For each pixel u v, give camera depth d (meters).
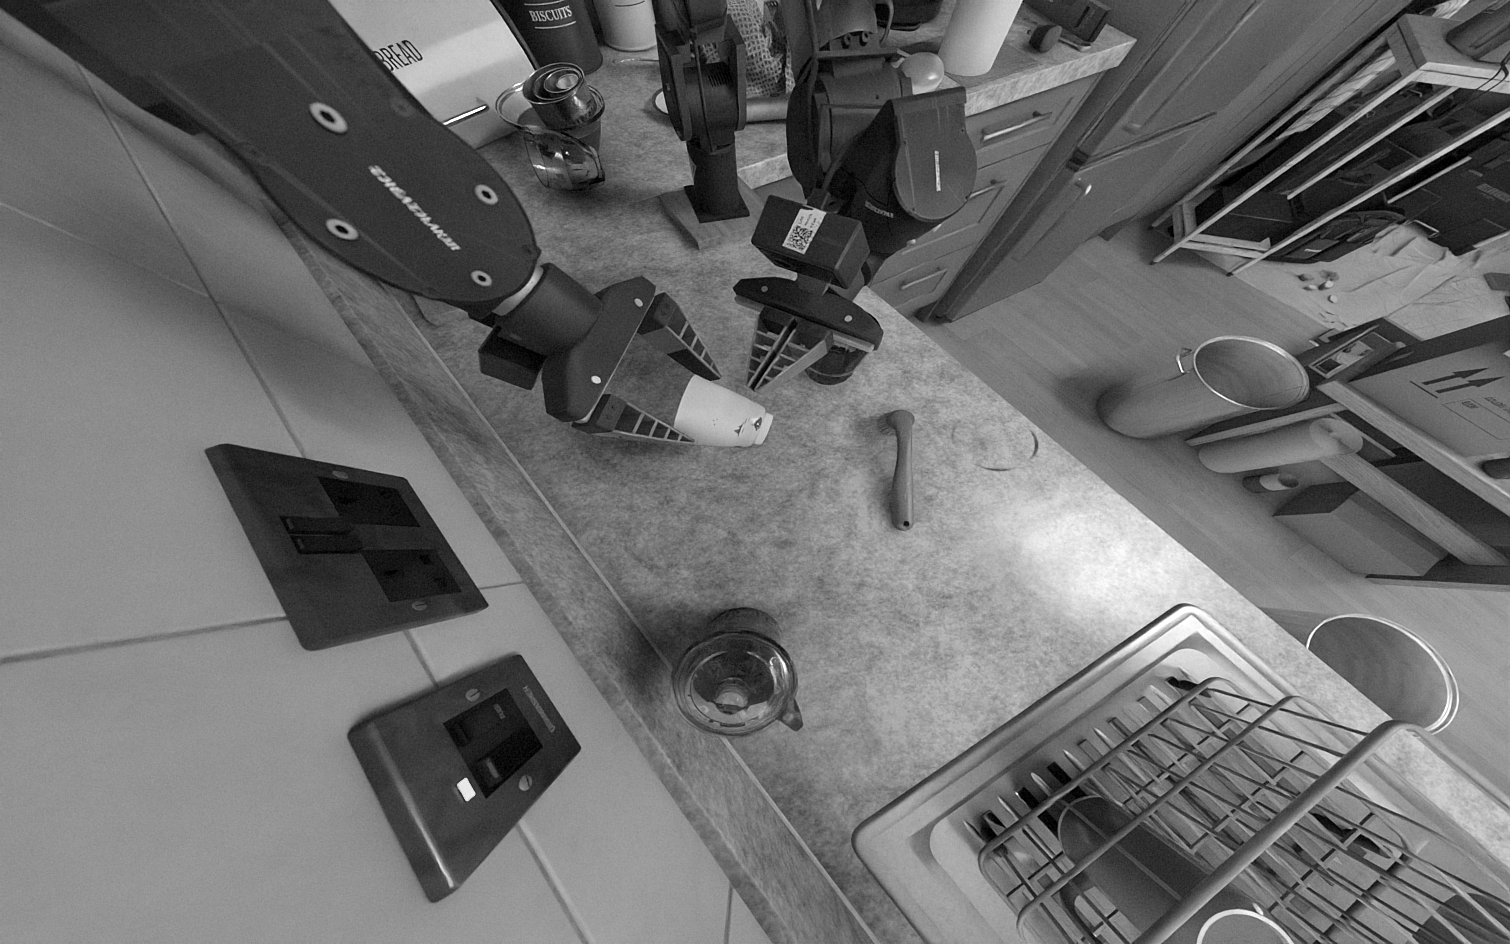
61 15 0.062
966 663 0.354
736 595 0.368
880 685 0.346
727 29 0.336
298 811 0.107
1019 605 0.372
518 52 0.511
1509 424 0.869
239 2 0.069
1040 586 0.378
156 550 0.122
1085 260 1.724
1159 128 0.902
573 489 0.397
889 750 0.330
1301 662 0.362
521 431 0.416
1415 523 1.185
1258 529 1.340
